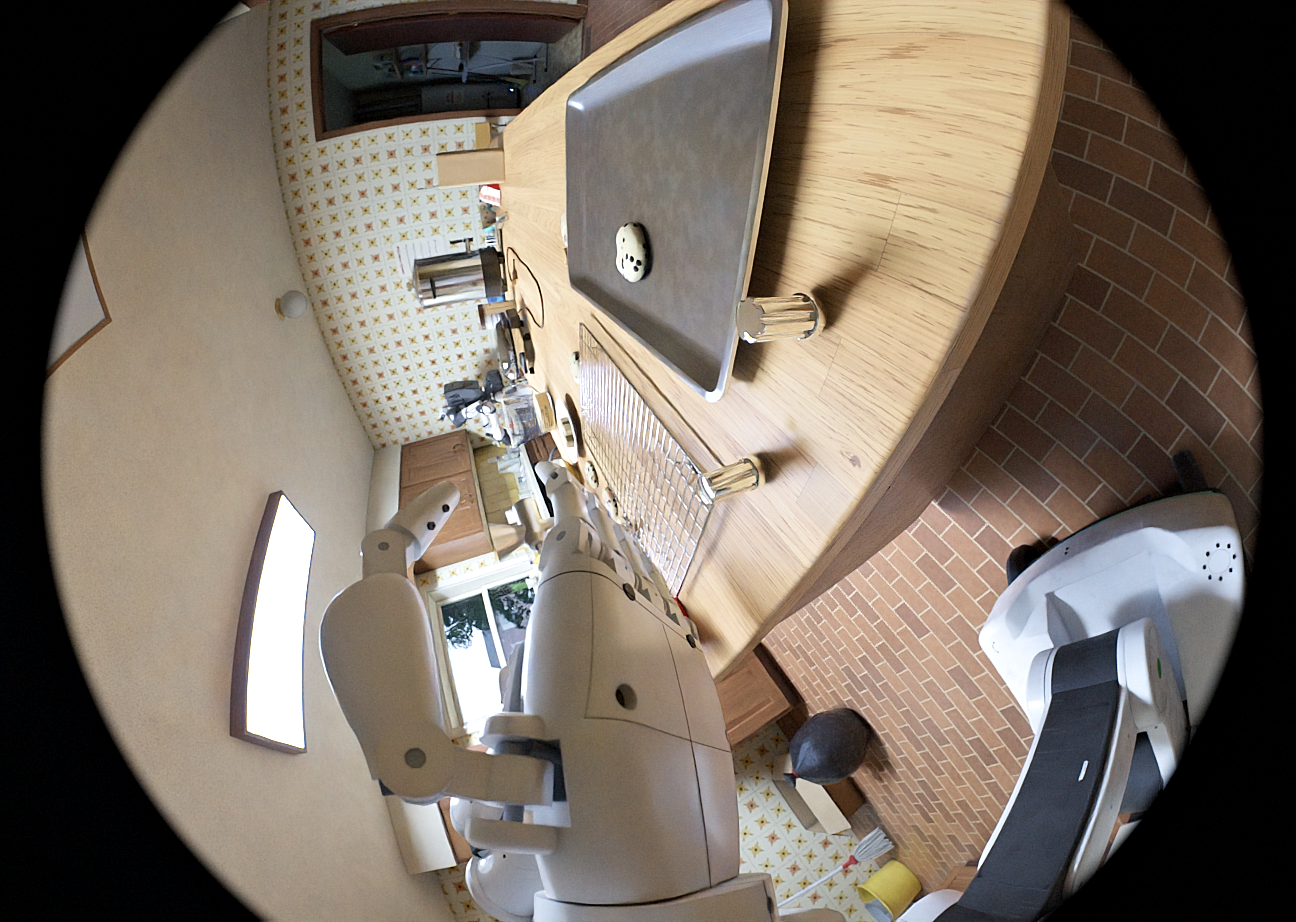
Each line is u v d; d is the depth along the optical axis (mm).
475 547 2787
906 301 132
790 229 174
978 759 772
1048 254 245
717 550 349
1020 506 676
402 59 2179
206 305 917
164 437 662
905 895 868
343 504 2238
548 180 531
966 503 821
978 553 803
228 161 855
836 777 1132
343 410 2614
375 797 1132
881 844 1117
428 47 2069
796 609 657
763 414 241
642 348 382
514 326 1036
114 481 400
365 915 495
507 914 145
